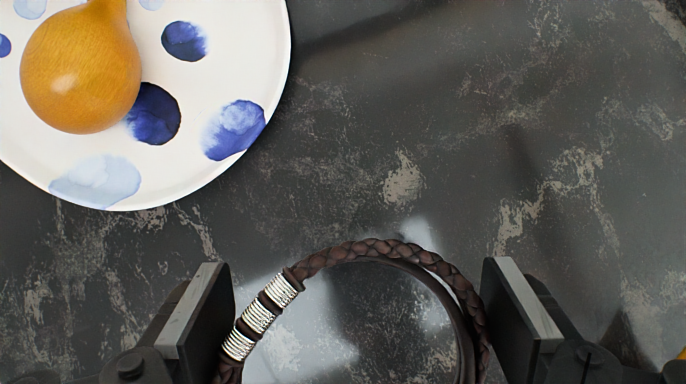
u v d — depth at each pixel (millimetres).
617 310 289
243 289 297
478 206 295
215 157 294
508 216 294
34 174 287
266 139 302
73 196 284
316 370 293
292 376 293
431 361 291
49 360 299
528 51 299
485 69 300
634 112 295
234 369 120
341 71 303
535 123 297
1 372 299
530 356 93
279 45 290
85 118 253
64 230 303
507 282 111
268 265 297
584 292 290
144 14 302
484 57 300
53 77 236
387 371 291
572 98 297
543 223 293
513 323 103
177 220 301
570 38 299
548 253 292
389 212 297
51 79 236
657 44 297
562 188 294
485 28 301
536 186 294
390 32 303
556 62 298
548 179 294
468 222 295
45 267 302
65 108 244
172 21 301
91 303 300
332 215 298
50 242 303
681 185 291
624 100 296
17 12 305
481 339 119
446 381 290
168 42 300
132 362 85
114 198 288
